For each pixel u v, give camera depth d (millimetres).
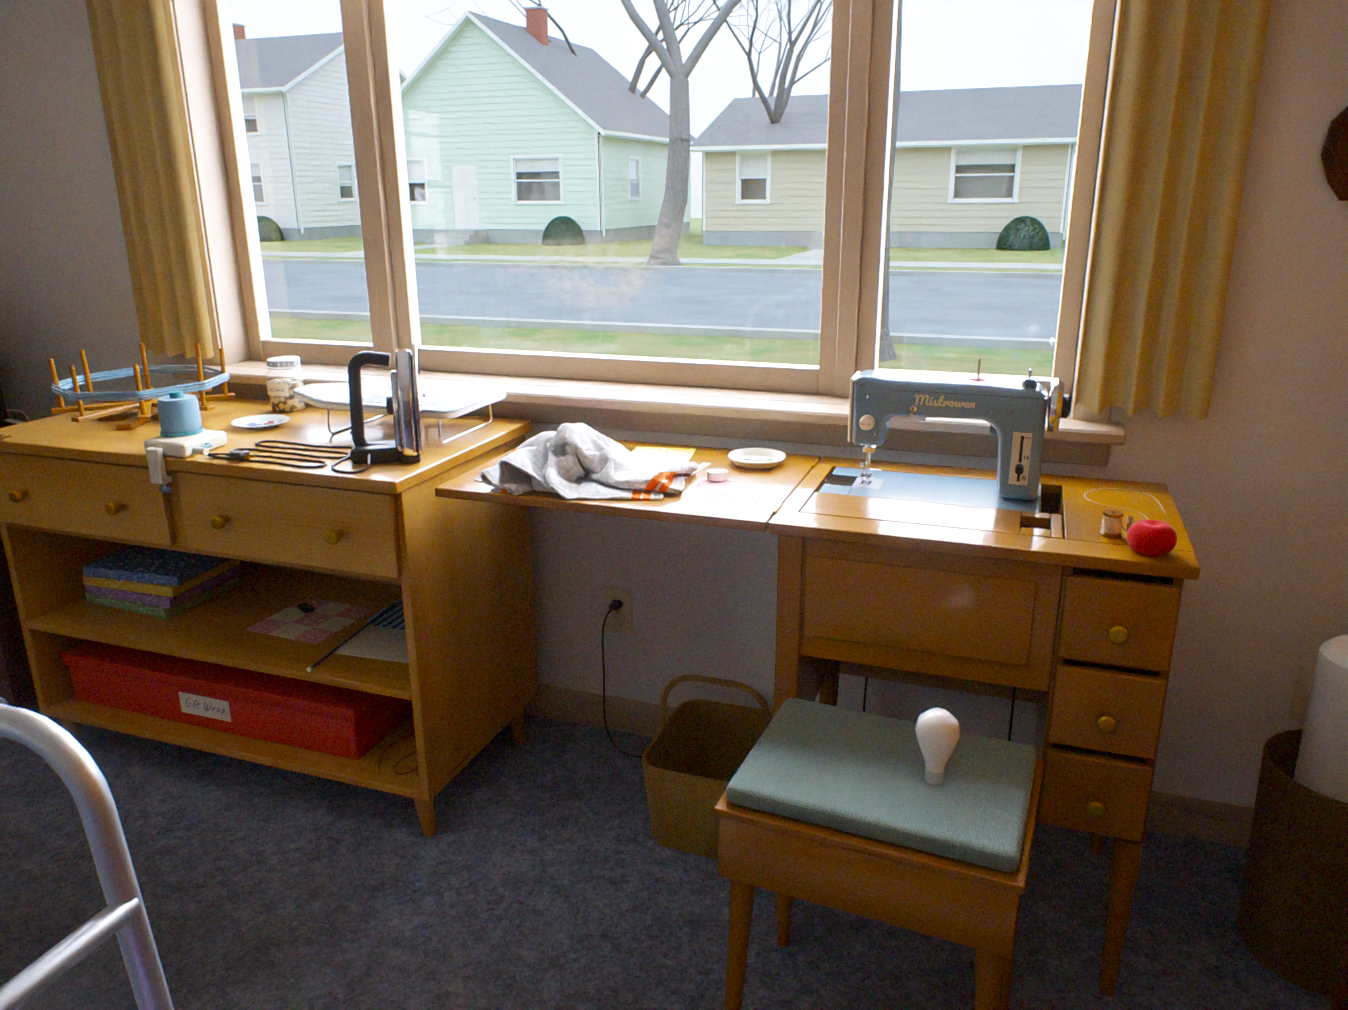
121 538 2047
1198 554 1885
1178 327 1746
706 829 1951
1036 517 1601
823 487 1772
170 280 2505
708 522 1621
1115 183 1720
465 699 2077
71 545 2342
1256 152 1678
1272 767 1632
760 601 2229
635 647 2377
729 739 2200
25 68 2520
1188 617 1924
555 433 1854
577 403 2147
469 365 2424
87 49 2439
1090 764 1516
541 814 2121
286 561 1909
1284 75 1635
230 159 2494
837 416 1959
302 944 1760
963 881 1252
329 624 2221
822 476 1836
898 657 1594
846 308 2054
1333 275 1689
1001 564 1496
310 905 1856
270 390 2297
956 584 1524
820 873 1337
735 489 1760
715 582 2254
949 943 1750
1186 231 1697
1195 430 1828
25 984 744
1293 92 1637
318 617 2257
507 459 1733
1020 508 1647
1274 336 1743
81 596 2380
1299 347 1735
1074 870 1934
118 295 2624
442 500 1922
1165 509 1632
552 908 1842
